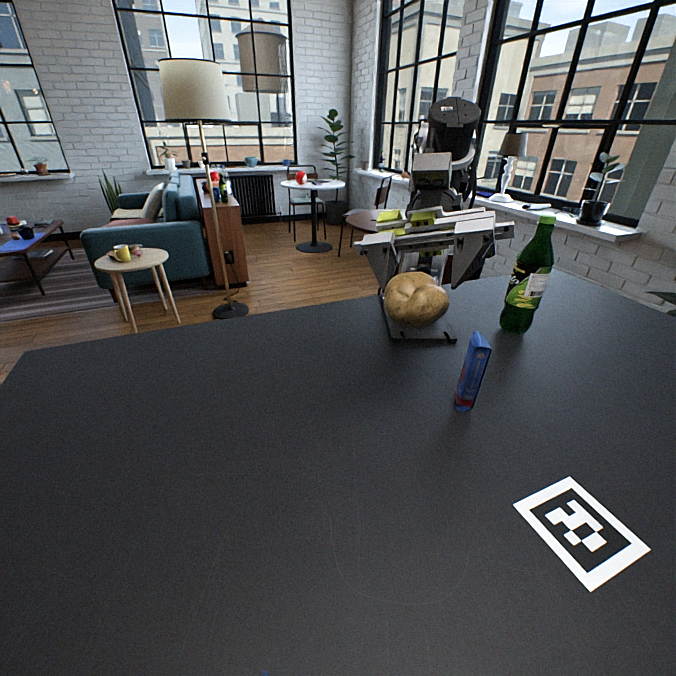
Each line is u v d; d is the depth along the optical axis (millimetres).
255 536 335
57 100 3671
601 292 863
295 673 249
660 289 1825
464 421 473
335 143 4986
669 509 361
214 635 267
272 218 5176
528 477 396
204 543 329
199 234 2727
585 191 2171
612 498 373
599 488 384
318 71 4454
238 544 329
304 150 4879
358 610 284
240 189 4694
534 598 291
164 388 525
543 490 381
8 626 267
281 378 550
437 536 337
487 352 437
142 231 2562
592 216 1933
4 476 386
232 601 288
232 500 368
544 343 649
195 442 435
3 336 2329
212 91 1833
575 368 581
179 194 2765
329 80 4554
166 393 515
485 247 379
